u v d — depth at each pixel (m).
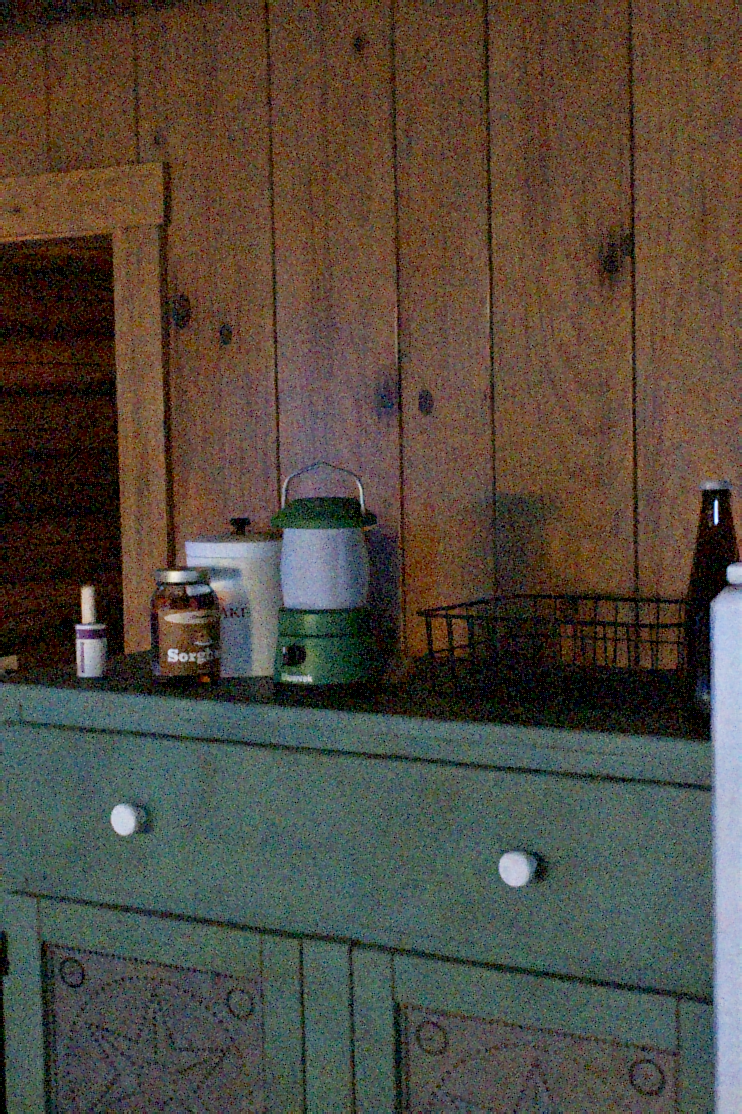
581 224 2.412
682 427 2.360
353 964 2.149
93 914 2.344
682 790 1.927
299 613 2.197
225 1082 2.270
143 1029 2.331
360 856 2.134
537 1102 2.052
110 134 2.792
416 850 2.095
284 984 2.201
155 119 2.748
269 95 2.647
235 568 2.382
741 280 2.307
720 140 2.309
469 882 2.063
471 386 2.510
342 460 2.622
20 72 2.873
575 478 2.441
